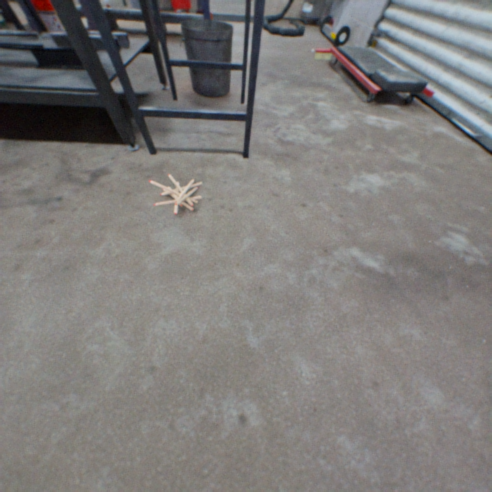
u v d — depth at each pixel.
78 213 0.575
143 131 0.670
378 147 0.872
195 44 0.901
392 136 0.936
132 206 0.601
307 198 0.660
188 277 0.478
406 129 0.985
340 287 0.483
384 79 1.049
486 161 0.850
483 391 0.376
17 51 0.748
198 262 0.503
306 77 1.359
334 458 0.315
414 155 0.849
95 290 0.449
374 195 0.686
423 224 0.618
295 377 0.374
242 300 0.453
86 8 1.526
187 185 0.668
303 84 1.278
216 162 0.750
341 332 0.424
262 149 0.817
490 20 0.900
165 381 0.361
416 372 0.388
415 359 0.401
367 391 0.367
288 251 0.536
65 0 0.432
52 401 0.337
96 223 0.558
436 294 0.485
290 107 1.066
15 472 0.290
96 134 0.820
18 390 0.343
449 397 0.368
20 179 0.644
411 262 0.535
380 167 0.785
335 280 0.493
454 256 0.553
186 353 0.387
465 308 0.468
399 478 0.306
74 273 0.470
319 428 0.334
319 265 0.515
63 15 0.445
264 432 0.328
